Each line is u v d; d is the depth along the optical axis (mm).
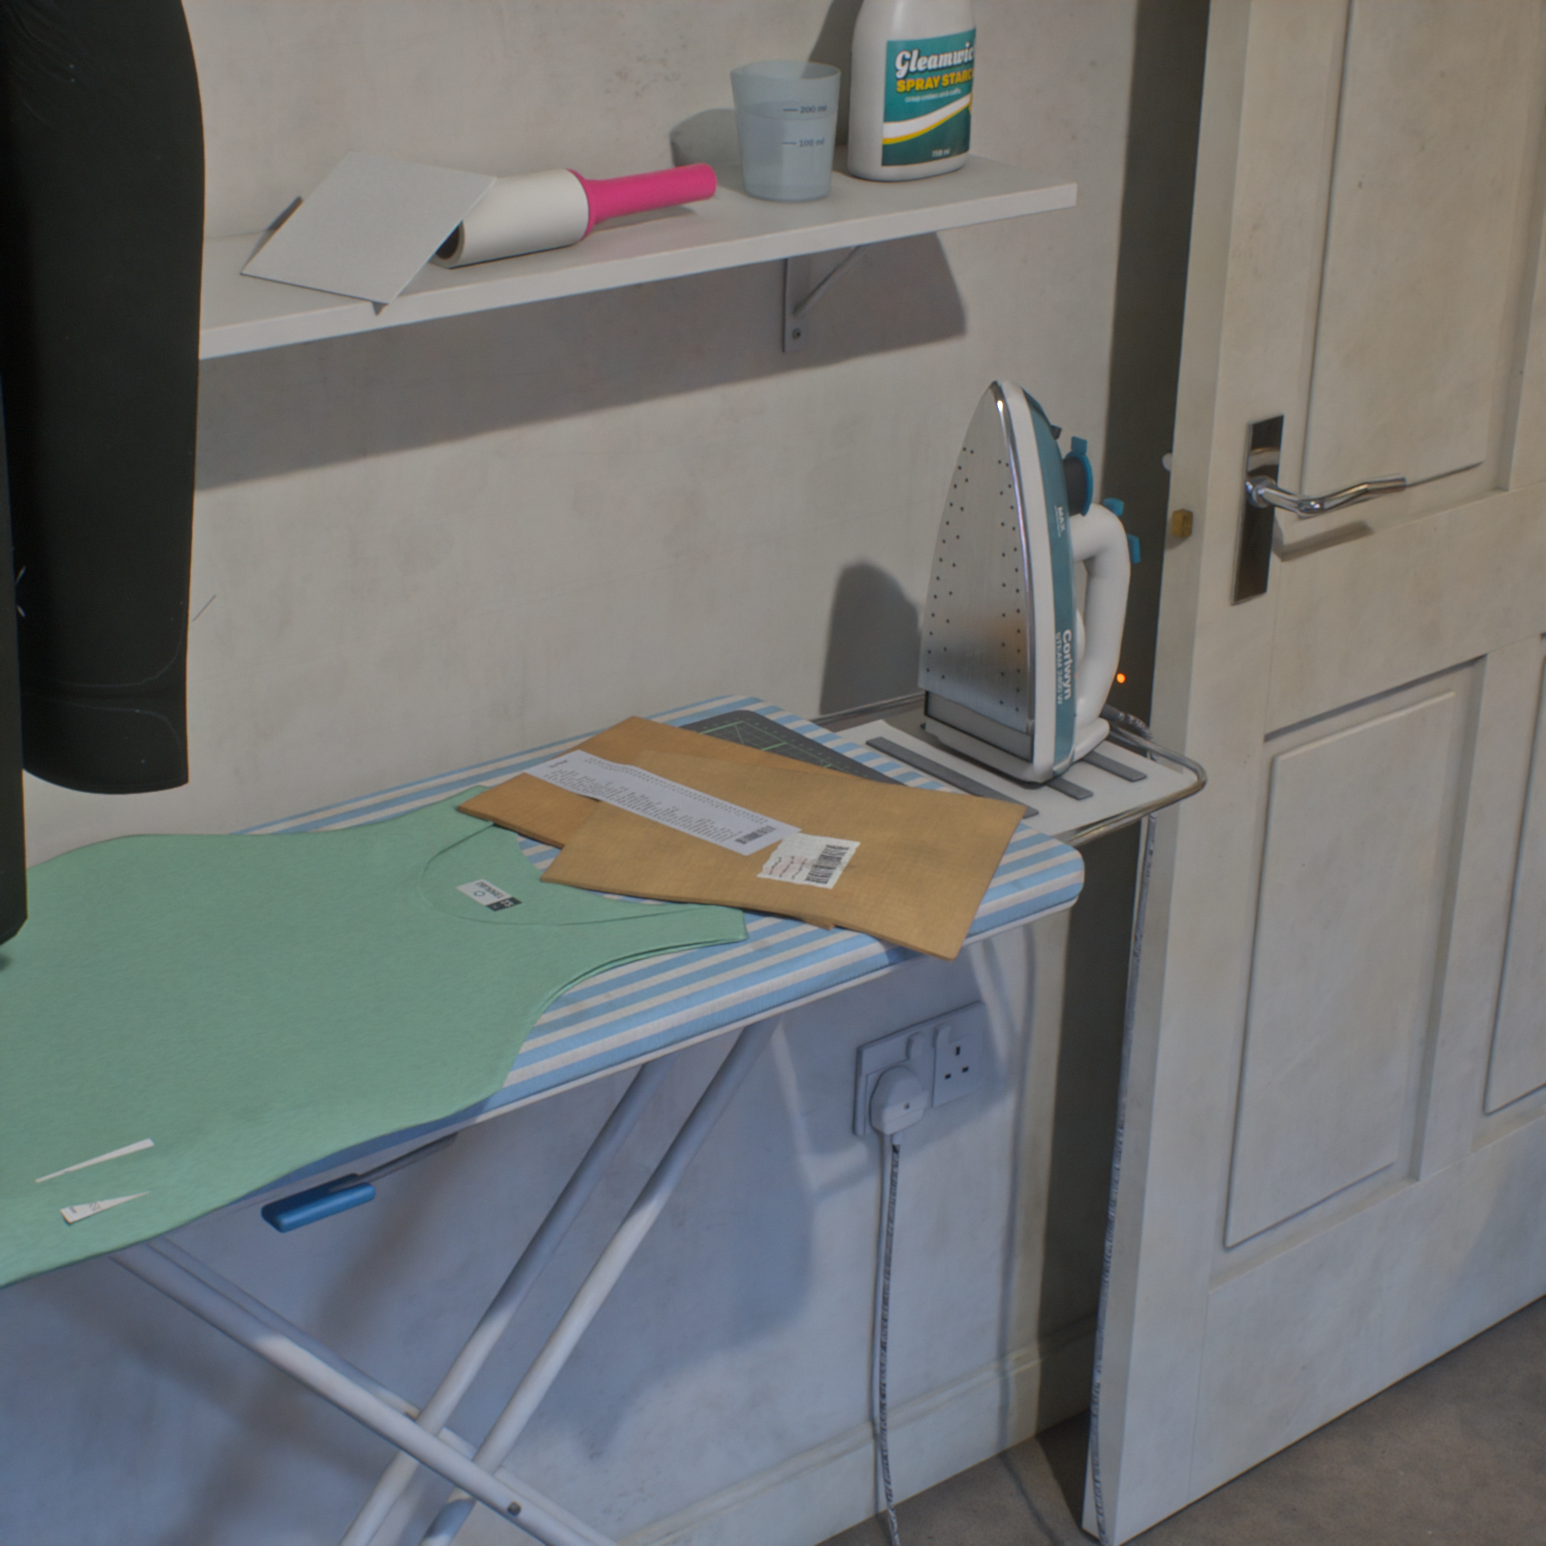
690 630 2371
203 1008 1850
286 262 1901
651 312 2245
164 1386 2276
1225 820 2563
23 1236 1618
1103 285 2543
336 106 2019
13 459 1667
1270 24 2283
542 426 2214
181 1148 1687
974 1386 2901
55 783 1744
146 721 1716
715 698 2338
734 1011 1911
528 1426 2541
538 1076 1821
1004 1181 2845
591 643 2310
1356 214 2434
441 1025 1839
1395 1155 2931
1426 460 2604
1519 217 2598
